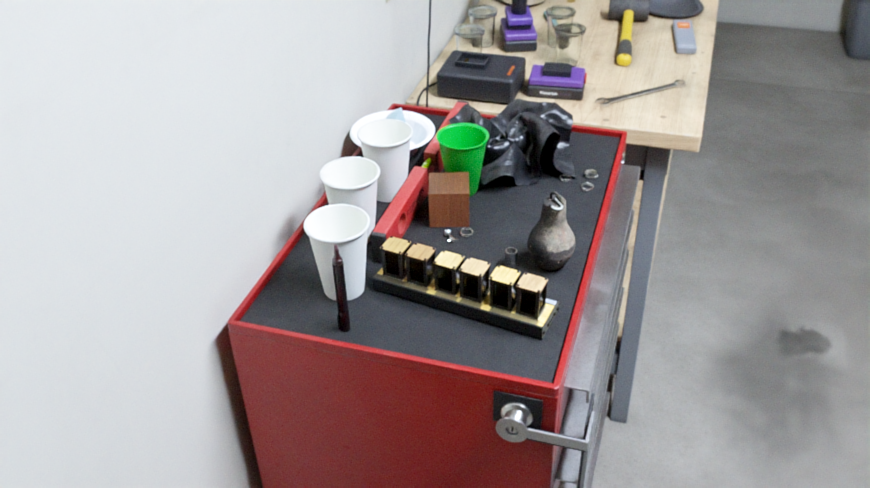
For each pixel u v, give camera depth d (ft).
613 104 5.969
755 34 14.246
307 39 4.439
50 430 2.968
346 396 3.905
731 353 8.169
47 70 2.683
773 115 11.965
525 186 4.776
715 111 12.102
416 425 3.876
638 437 7.367
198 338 3.846
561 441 3.493
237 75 3.812
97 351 3.153
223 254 3.945
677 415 7.557
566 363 3.636
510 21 6.625
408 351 3.725
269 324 3.891
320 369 3.851
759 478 6.989
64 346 2.970
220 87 3.690
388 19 5.545
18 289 2.712
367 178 4.349
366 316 3.919
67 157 2.834
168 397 3.679
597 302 4.121
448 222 4.456
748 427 7.427
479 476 3.951
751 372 7.959
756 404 7.639
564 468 4.090
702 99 5.997
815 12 14.177
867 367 7.975
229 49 3.712
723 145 11.332
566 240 4.039
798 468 7.061
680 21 6.979
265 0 3.949
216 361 4.041
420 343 3.765
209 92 3.611
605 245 4.489
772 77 12.931
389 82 5.753
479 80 5.933
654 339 8.351
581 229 4.430
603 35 6.944
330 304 3.994
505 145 4.806
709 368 8.015
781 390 7.767
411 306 3.968
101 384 3.208
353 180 4.381
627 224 4.647
